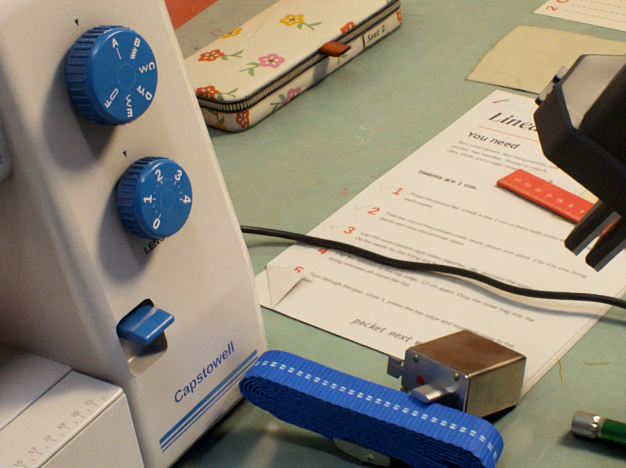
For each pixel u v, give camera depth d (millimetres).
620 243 707
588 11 1271
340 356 935
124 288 791
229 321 860
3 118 733
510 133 1125
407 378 862
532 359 907
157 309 801
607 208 694
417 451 830
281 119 1190
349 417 837
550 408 871
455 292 971
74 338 796
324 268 1013
